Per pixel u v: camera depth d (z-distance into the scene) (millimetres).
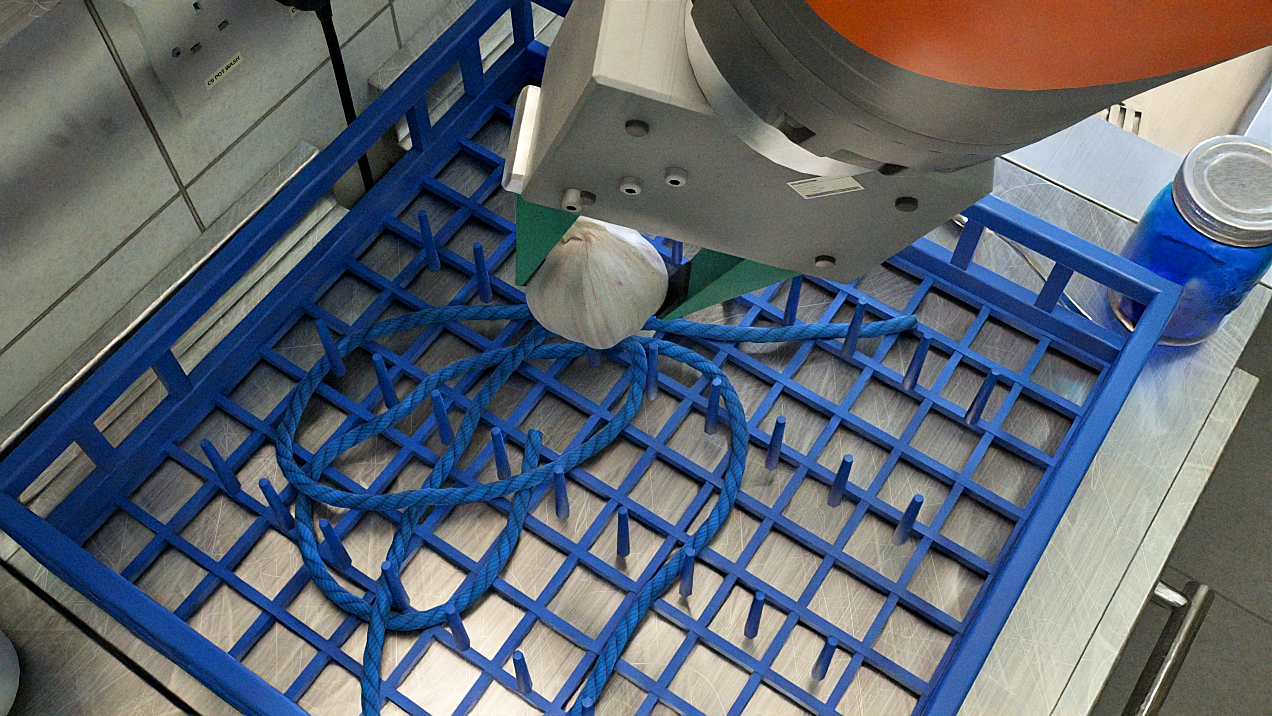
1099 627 810
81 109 684
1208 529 1747
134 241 773
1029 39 193
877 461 803
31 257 709
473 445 808
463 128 923
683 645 730
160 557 770
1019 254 870
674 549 772
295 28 799
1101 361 827
